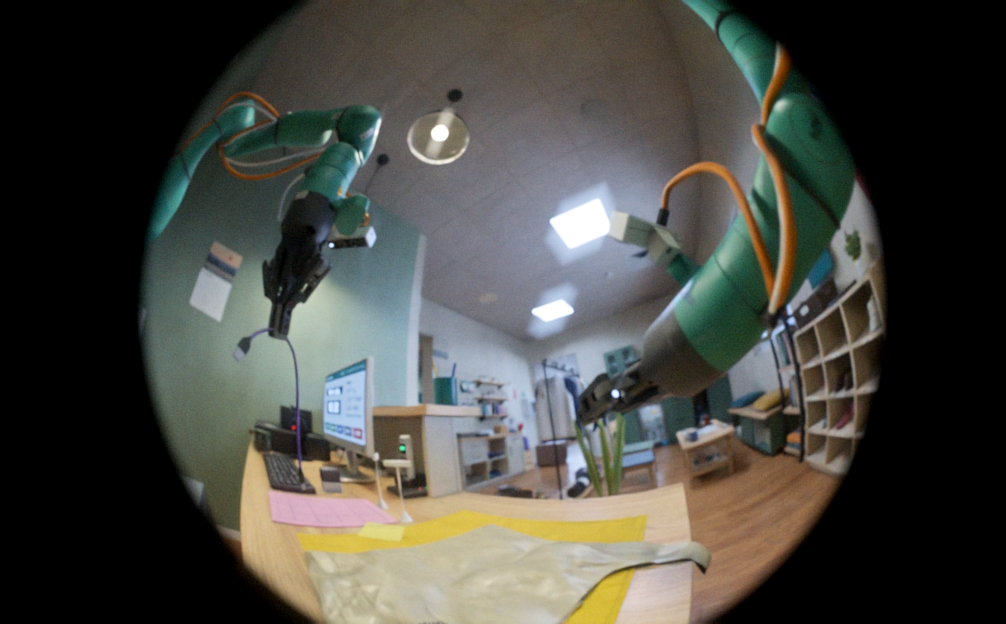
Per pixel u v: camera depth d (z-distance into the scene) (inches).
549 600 3.60
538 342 230.05
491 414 147.65
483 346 178.07
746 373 81.28
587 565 5.78
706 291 4.77
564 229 104.53
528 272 132.48
